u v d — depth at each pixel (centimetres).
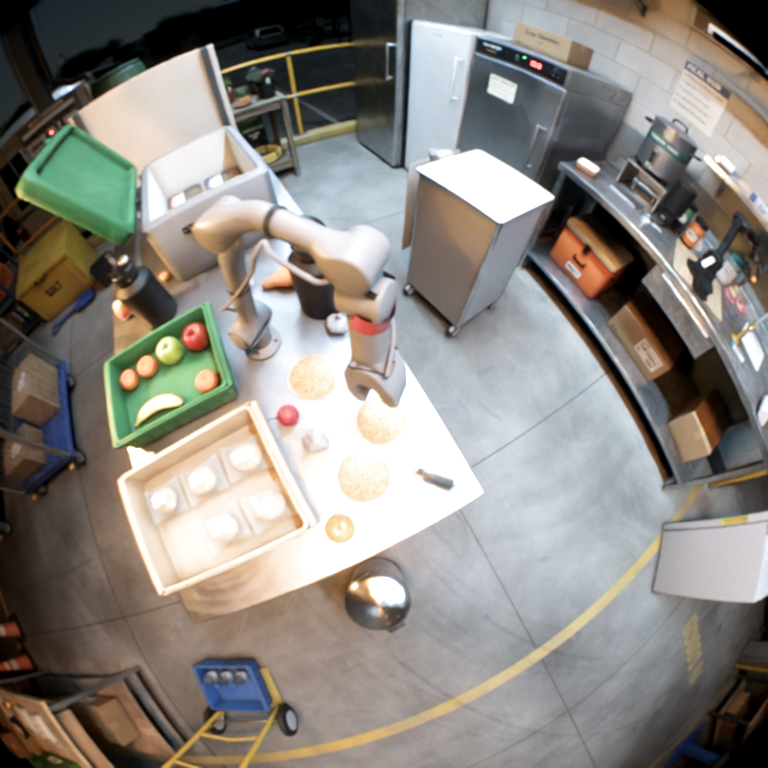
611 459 151.7
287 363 81.6
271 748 97.4
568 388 167.5
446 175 107.8
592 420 160.3
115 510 148.3
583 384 168.1
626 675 99.3
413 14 100.6
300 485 71.0
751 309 80.9
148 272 72.7
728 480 117.3
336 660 122.3
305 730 104.4
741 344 77.7
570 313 185.6
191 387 78.7
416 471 69.0
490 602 130.4
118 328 88.9
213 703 100.5
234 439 73.7
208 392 69.9
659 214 96.7
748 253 69.2
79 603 123.8
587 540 137.2
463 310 154.7
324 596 134.9
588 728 86.7
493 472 153.4
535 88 89.4
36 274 159.3
